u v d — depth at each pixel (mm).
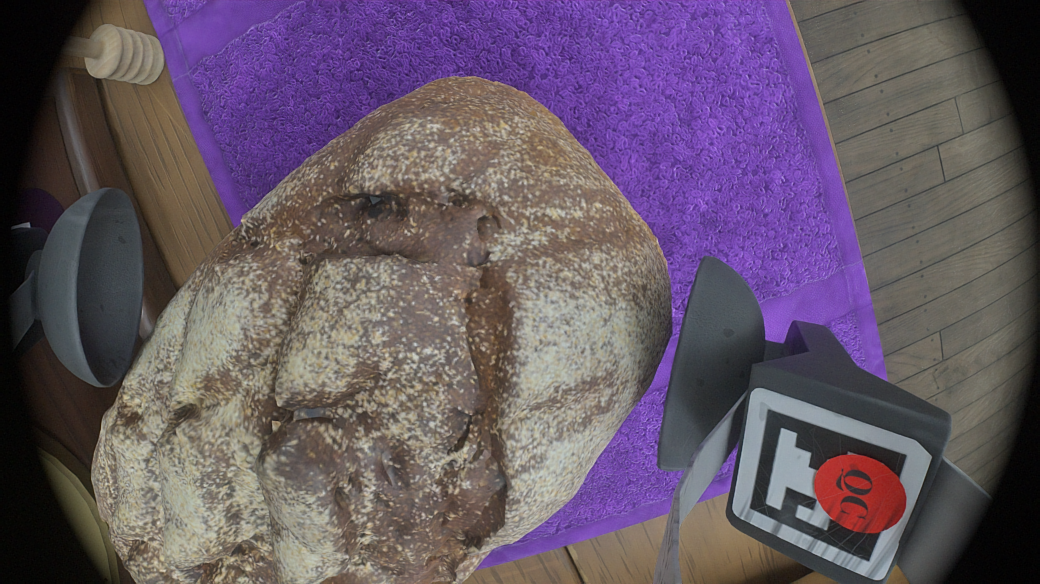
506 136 80
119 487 87
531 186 76
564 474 75
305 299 73
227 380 77
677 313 170
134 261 96
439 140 77
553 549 197
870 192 882
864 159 868
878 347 170
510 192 76
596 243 77
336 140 85
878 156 865
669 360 174
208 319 77
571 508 191
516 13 148
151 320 161
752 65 148
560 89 153
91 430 128
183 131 165
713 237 163
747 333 67
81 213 67
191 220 173
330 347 69
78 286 83
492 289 73
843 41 817
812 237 161
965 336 945
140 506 85
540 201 77
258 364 78
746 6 144
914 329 946
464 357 74
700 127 154
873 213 892
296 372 69
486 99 84
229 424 78
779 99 151
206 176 168
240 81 156
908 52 812
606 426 78
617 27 148
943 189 872
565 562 204
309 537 70
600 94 153
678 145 156
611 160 158
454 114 79
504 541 79
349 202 80
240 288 77
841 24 810
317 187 79
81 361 67
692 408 64
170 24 151
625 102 153
